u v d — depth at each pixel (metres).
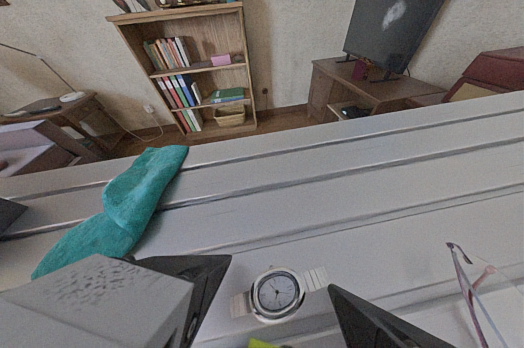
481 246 0.117
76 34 1.148
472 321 0.091
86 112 1.293
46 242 0.147
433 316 0.094
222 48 1.340
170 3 0.939
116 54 1.271
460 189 0.151
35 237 0.152
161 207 0.170
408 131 0.233
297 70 1.607
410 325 0.065
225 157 0.213
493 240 0.119
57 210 0.173
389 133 0.229
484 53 0.441
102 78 1.377
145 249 0.135
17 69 1.238
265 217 0.147
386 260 0.116
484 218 0.131
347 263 0.116
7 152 0.991
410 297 0.109
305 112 1.955
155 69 1.279
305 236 0.143
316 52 1.510
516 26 0.609
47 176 0.215
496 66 0.424
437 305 0.097
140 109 1.637
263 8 1.212
